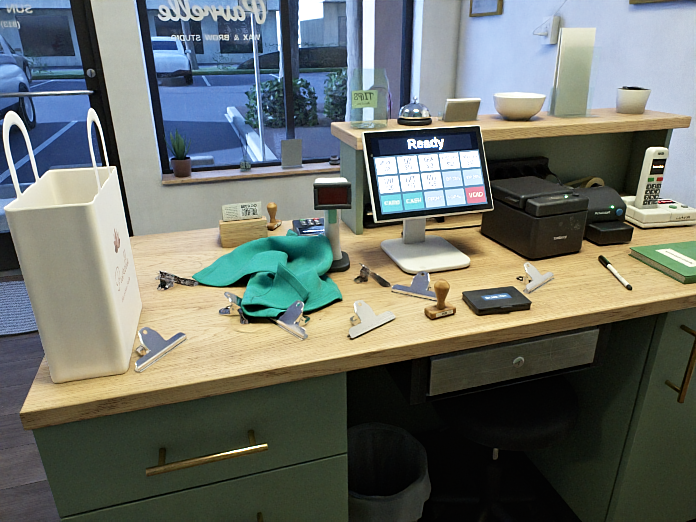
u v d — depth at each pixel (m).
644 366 1.036
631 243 1.178
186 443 0.765
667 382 1.036
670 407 1.079
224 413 0.765
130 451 0.743
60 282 0.662
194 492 0.803
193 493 0.803
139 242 1.208
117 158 2.816
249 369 0.740
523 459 1.522
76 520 0.760
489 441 1.067
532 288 0.957
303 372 0.760
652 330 1.003
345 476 0.884
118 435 0.727
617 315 0.908
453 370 0.869
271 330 0.838
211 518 0.833
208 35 2.860
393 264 1.079
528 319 0.864
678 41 1.735
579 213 1.082
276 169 3.120
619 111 1.412
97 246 0.657
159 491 0.783
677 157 1.791
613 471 1.152
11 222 0.620
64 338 0.692
